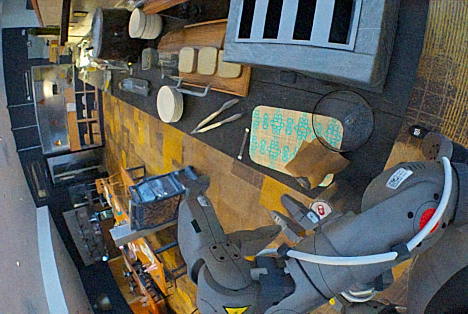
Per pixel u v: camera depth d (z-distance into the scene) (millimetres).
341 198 392
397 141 1024
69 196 6274
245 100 635
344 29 283
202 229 203
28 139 4641
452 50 678
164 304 5742
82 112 5625
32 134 4694
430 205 113
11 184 3399
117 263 6713
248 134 658
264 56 339
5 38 3111
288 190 1672
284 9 286
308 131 511
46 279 3452
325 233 145
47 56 2325
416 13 266
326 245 143
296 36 299
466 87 678
